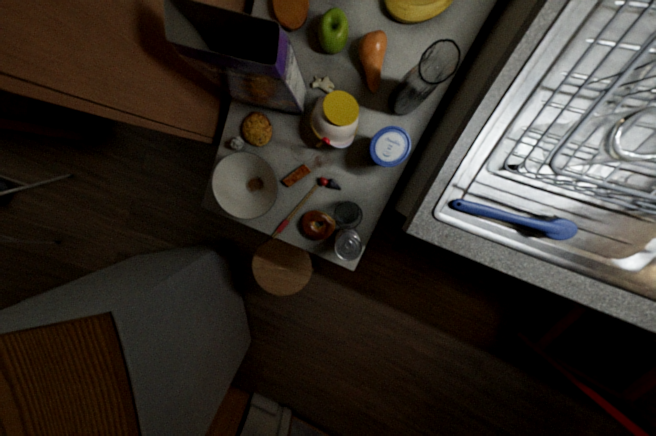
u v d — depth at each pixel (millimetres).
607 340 1454
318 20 633
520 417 1587
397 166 677
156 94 516
